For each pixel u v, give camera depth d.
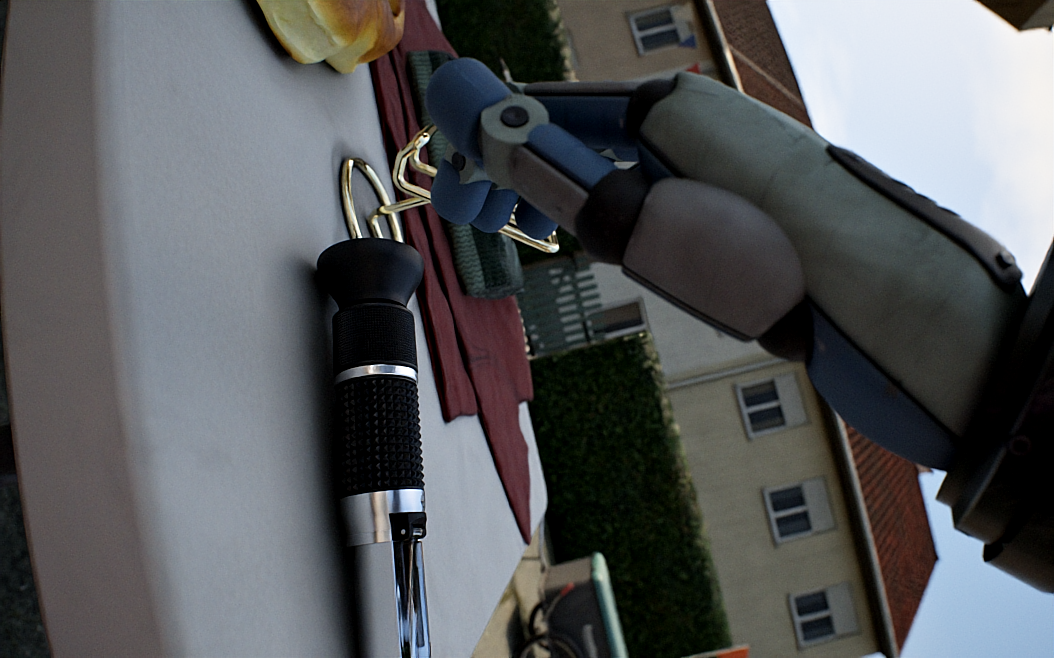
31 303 0.127
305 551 0.174
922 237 0.092
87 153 0.130
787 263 0.098
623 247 0.111
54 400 0.124
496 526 0.440
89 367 0.124
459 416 0.409
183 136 0.160
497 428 0.504
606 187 0.110
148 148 0.143
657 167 0.113
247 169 0.195
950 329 0.087
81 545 0.119
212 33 0.188
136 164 0.137
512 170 0.120
